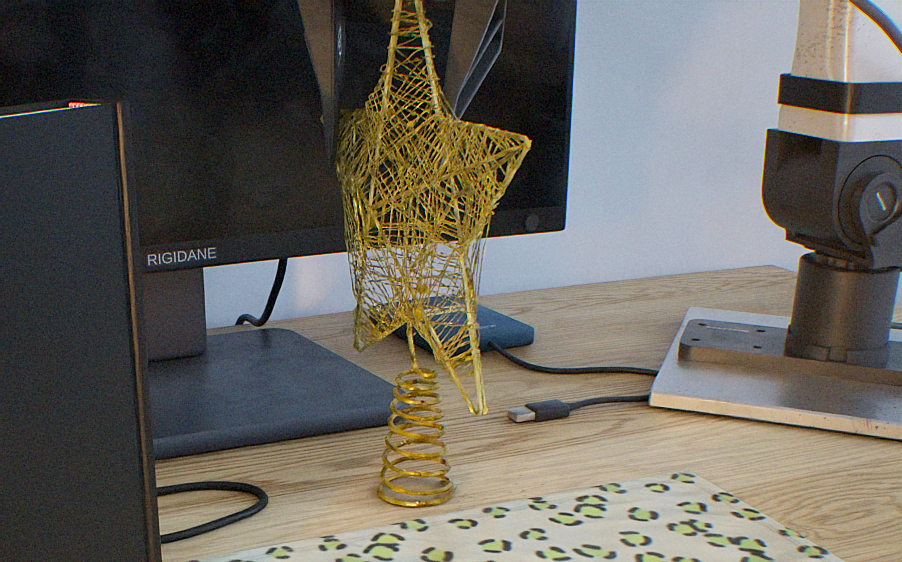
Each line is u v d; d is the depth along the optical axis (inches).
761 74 38.23
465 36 19.75
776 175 26.54
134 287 15.31
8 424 14.72
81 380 15.23
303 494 23.25
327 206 27.45
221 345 31.01
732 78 37.96
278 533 21.68
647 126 37.76
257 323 32.86
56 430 15.23
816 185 25.25
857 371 26.80
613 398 27.01
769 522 21.05
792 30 37.88
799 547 20.08
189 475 24.40
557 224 29.50
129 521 16.53
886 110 24.07
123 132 14.43
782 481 22.78
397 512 22.28
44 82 24.37
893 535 20.37
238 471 24.47
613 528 21.10
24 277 14.19
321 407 26.23
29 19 23.73
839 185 24.64
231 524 22.13
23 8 23.61
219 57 25.25
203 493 23.51
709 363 28.44
